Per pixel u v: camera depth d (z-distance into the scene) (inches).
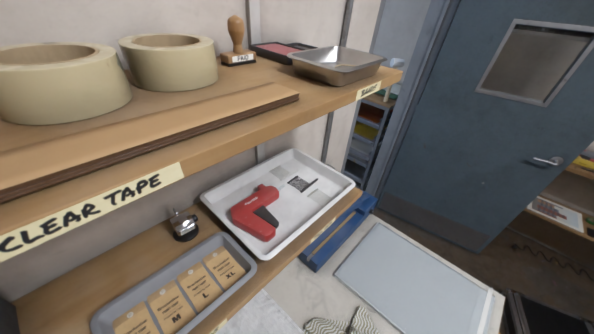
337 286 32.89
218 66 15.27
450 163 69.66
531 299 64.57
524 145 57.90
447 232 81.93
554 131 53.61
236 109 9.44
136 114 9.37
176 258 17.98
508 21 48.87
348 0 25.05
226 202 22.66
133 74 11.17
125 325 14.15
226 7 16.57
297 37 22.68
